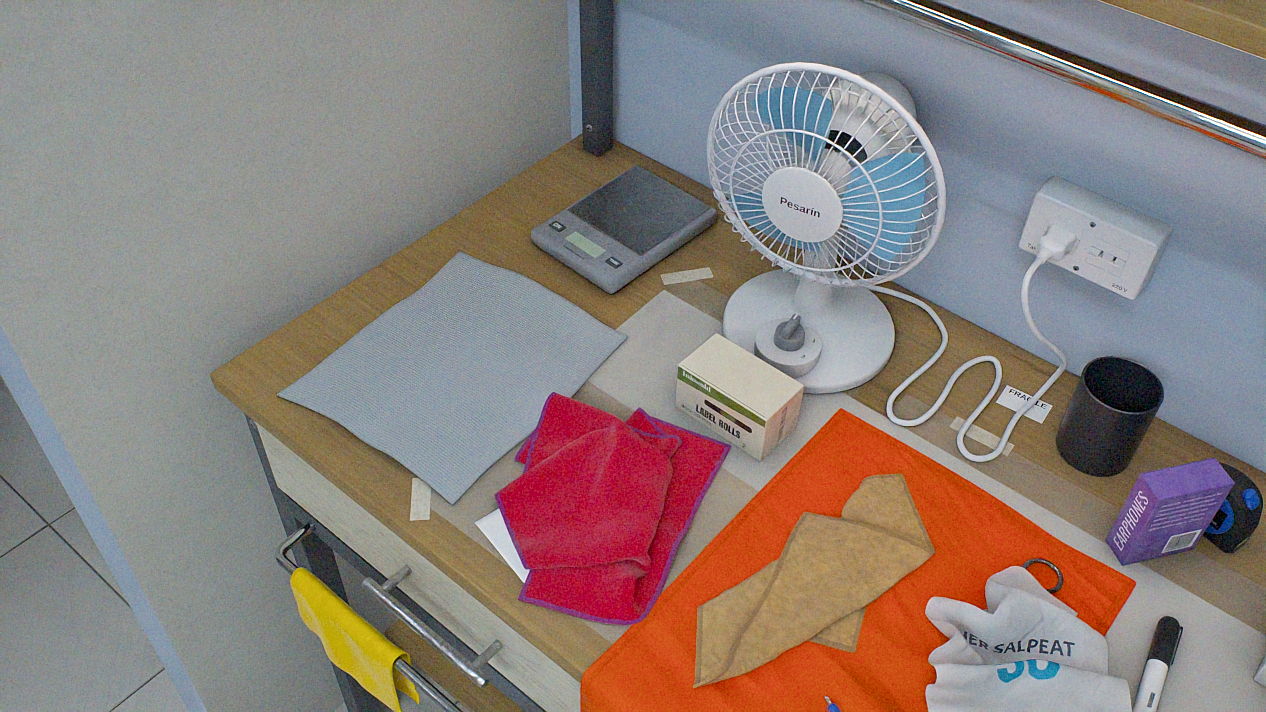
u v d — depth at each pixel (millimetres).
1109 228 1053
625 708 939
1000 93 1092
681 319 1264
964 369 1211
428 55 1280
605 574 1013
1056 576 1034
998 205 1165
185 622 1423
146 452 1236
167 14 1007
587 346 1231
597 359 1213
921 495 1096
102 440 1180
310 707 1749
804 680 958
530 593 1011
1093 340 1179
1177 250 1060
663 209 1357
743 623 989
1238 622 1005
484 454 1118
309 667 1693
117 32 979
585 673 959
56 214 1016
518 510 1068
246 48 1088
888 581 1016
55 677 1842
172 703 1813
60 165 997
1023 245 1127
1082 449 1102
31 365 1071
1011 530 1069
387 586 1119
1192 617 1008
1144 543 1023
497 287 1285
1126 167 1048
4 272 1004
